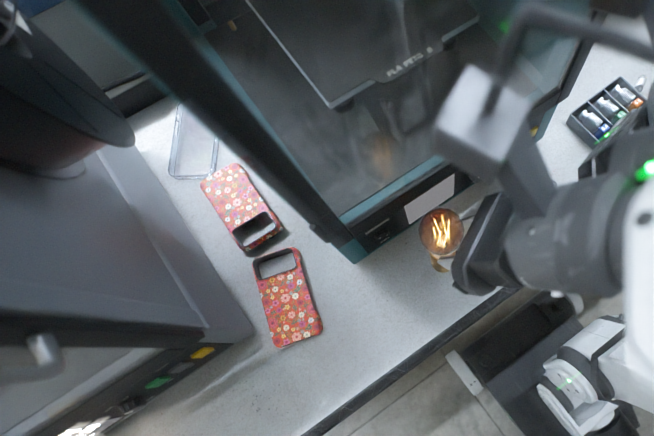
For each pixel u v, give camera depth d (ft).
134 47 0.370
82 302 0.703
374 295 1.387
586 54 1.027
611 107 1.487
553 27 0.334
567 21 0.331
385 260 1.418
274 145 0.593
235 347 1.337
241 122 0.519
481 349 3.195
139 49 0.374
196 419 1.282
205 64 0.425
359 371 1.326
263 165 0.615
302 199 0.764
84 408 0.933
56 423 0.908
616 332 1.695
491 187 1.492
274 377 1.316
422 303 1.383
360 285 1.395
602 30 0.343
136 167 1.324
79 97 0.828
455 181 1.282
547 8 0.321
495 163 0.467
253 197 1.424
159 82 0.414
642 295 0.413
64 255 0.755
